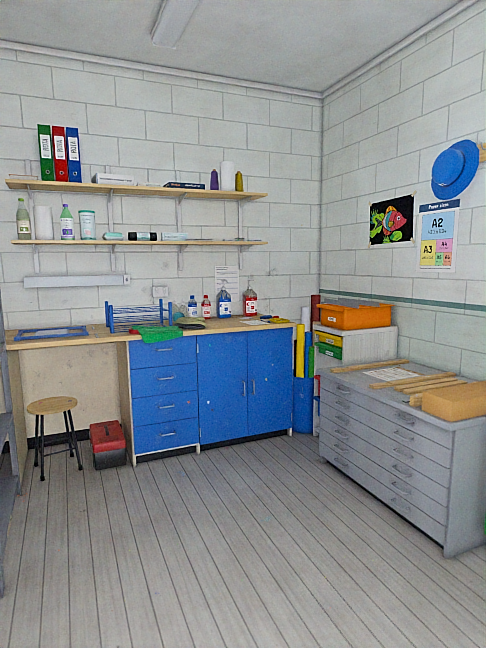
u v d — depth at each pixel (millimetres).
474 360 2379
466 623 1532
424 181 2610
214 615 1581
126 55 2811
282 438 3145
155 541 2004
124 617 1577
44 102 2752
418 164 2644
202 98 3140
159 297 3229
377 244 3038
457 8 2284
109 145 2939
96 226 2982
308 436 3175
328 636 1487
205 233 3297
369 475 2283
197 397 2820
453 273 2465
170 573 1797
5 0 2208
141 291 3170
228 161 3049
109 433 2835
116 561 1873
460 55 2321
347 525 2106
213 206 3291
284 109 3403
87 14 2342
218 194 3081
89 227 2796
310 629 1516
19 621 1565
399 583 1725
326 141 3513
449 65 2389
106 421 3050
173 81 3043
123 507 2285
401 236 2817
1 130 2683
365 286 3193
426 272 2648
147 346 2639
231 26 2480
